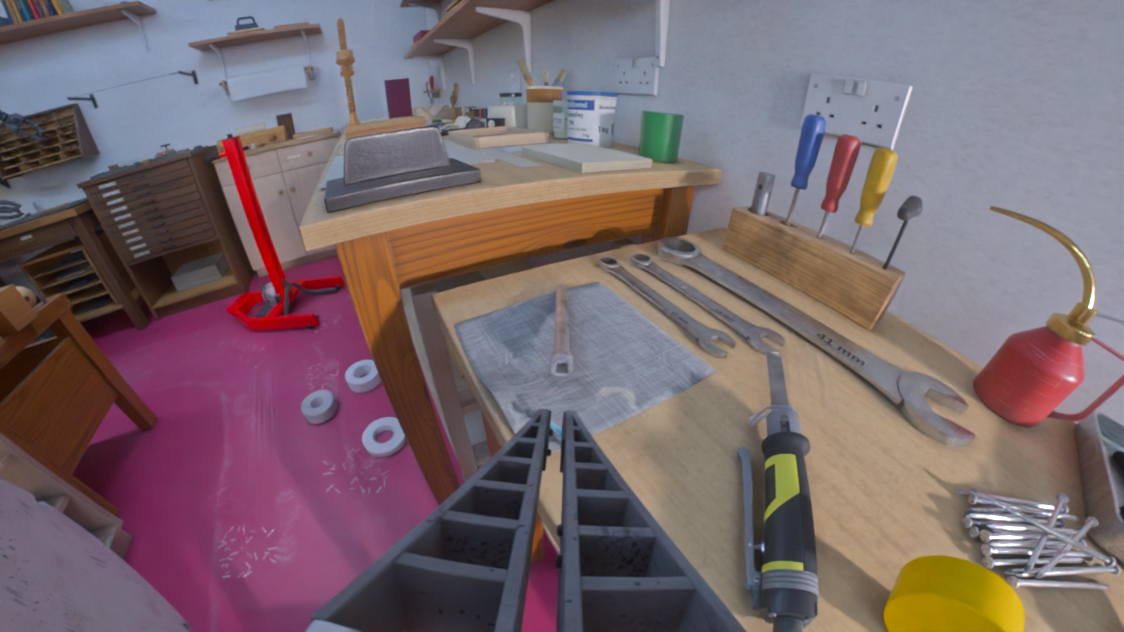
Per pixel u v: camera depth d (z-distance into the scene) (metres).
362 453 1.080
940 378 0.275
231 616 0.597
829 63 0.372
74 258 1.334
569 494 0.071
